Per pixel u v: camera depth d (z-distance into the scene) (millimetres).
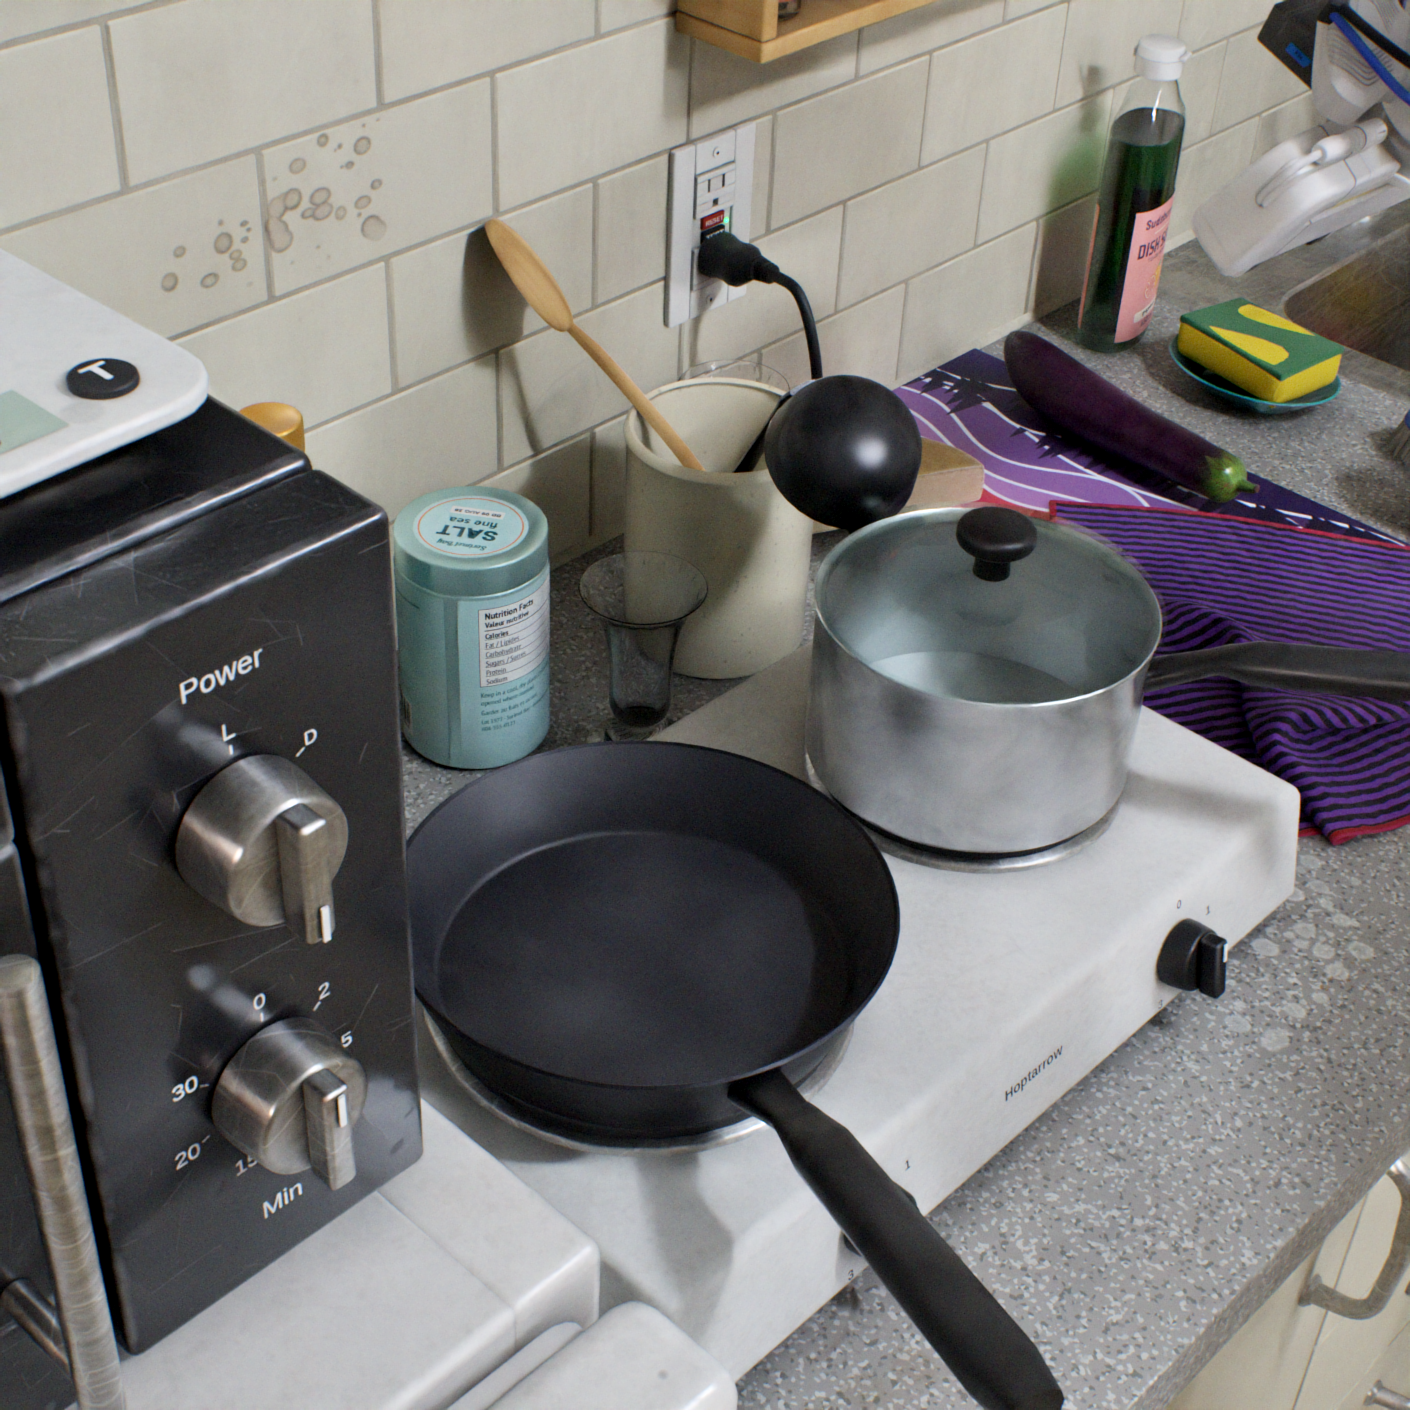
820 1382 899
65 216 995
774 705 1139
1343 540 1423
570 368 1299
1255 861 1088
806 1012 942
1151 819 1078
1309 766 1216
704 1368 659
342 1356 652
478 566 1123
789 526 1232
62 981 537
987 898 1027
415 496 1250
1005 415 1537
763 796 1013
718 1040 926
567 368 1297
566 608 1332
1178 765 1113
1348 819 1188
